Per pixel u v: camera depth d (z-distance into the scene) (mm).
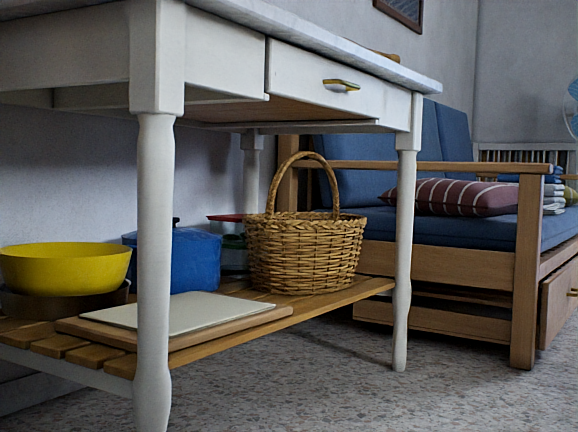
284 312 1195
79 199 1447
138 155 825
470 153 3571
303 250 1402
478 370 1711
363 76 1335
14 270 1120
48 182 1372
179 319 1056
